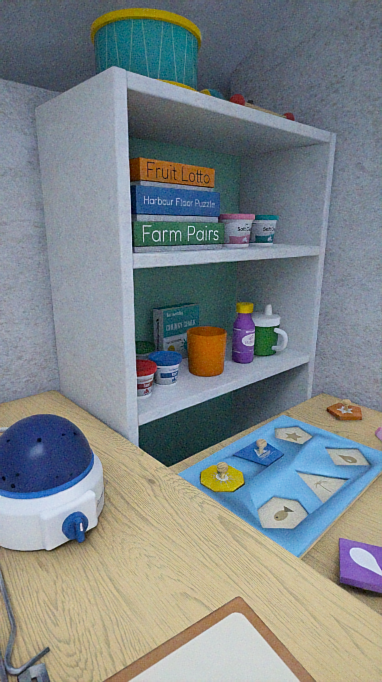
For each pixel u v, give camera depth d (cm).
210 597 30.7
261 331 80.2
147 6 68.3
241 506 48.1
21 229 62.4
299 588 31.5
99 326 55.8
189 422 94.7
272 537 43.3
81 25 67.5
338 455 60.2
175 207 56.5
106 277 52.0
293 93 79.5
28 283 64.9
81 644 27.2
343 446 61.9
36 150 61.4
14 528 33.9
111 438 53.8
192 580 32.2
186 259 55.8
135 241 52.1
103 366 57.1
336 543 44.0
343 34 70.5
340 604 30.2
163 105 51.1
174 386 66.2
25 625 28.5
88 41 70.7
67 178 55.0
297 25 76.4
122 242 48.3
